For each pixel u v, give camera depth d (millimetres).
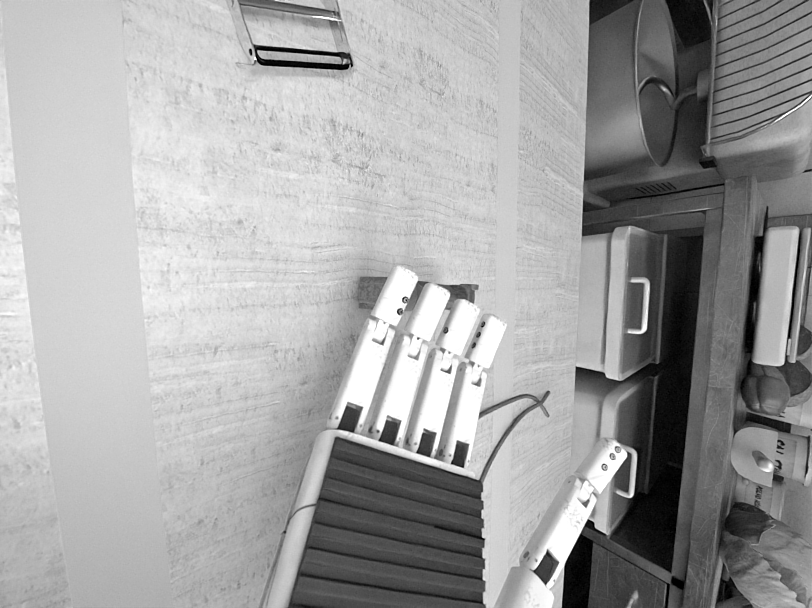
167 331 168
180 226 168
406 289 161
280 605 95
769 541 629
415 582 112
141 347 162
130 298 157
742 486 942
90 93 142
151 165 159
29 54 129
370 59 233
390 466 130
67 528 148
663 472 1113
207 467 185
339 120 221
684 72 852
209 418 184
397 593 106
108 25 144
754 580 616
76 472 149
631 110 665
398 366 158
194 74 167
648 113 902
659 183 964
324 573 100
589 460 178
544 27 379
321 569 100
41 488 142
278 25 191
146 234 160
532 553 151
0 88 125
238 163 184
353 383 146
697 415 663
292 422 216
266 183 194
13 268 132
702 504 631
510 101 346
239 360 192
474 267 328
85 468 151
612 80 663
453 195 300
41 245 136
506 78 338
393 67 246
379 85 240
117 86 148
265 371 203
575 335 499
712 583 674
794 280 606
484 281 340
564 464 511
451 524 130
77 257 144
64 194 140
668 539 825
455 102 292
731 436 642
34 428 139
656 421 955
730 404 590
